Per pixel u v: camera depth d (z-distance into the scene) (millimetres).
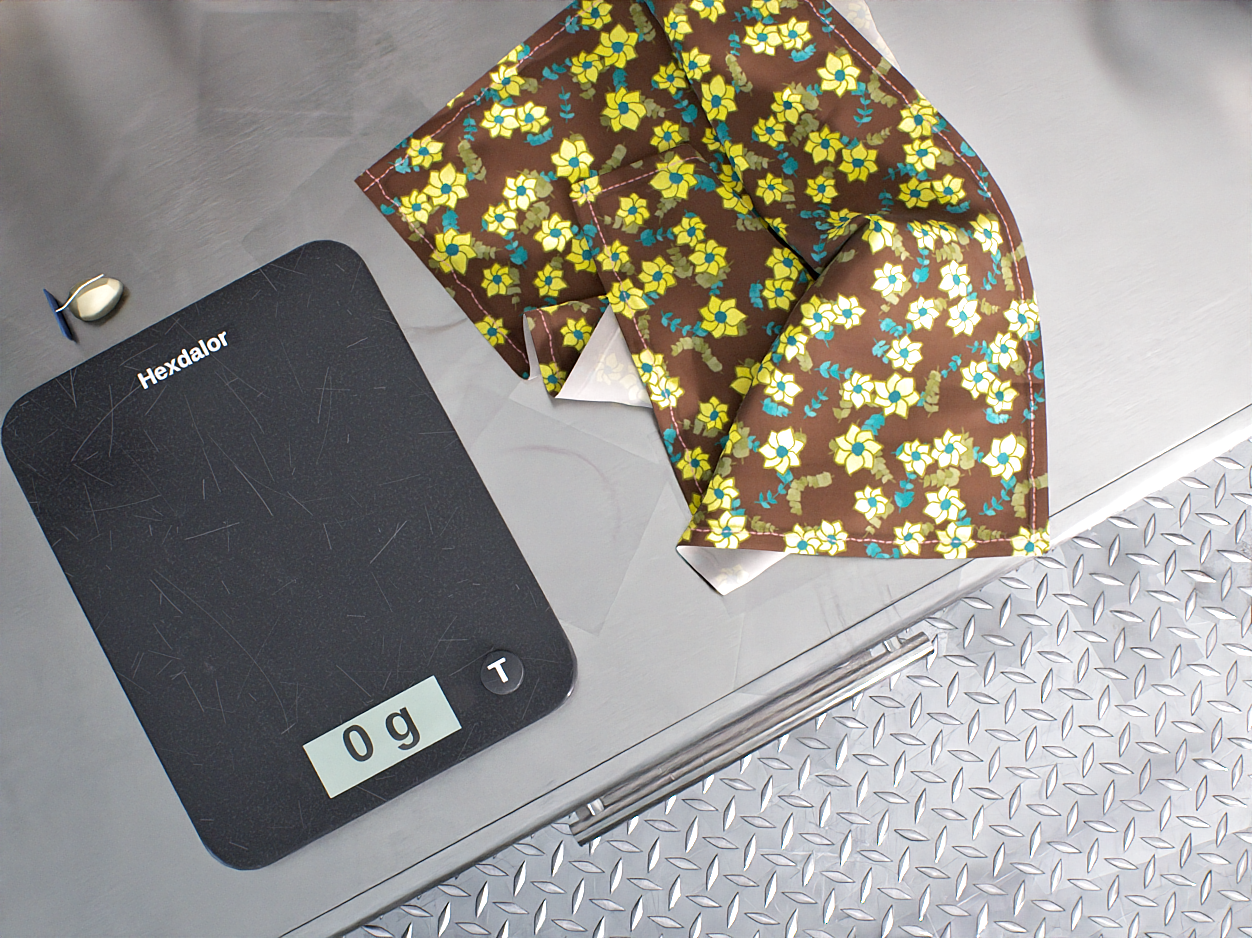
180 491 862
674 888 1758
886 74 896
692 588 877
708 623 875
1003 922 1757
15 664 871
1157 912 1758
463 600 857
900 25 906
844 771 1771
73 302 872
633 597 876
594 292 889
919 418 874
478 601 857
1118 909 1758
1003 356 885
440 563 859
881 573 878
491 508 862
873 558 878
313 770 849
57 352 886
